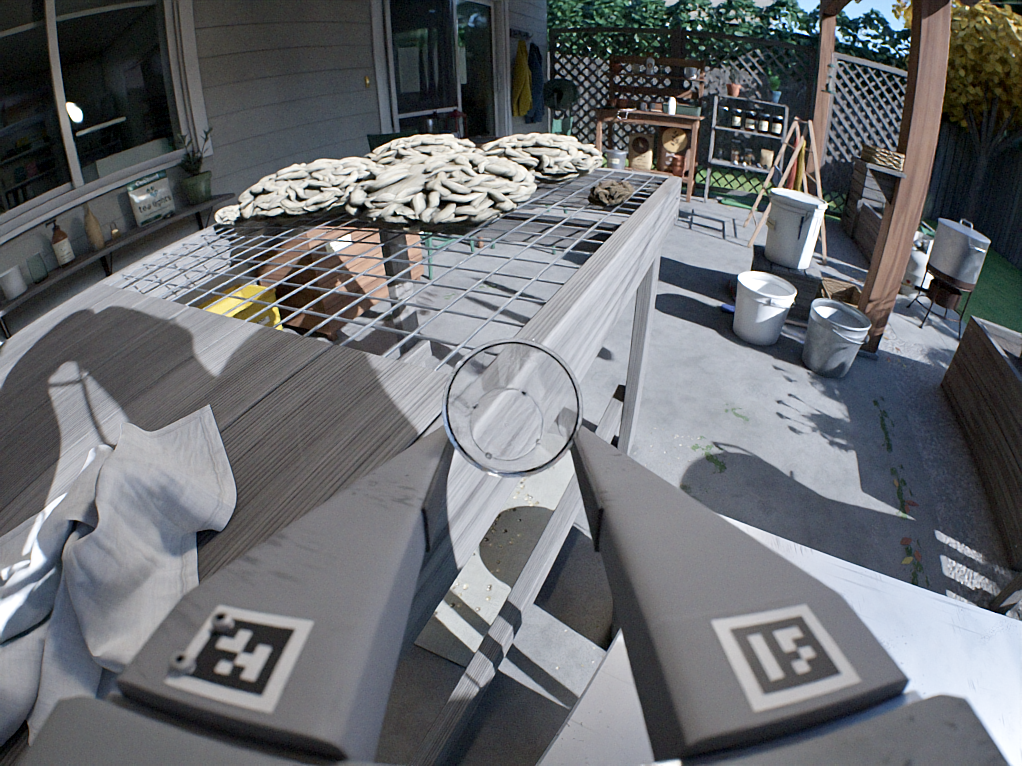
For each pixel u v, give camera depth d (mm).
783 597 65
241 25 1515
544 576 919
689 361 1891
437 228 619
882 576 214
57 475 244
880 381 1741
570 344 439
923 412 1548
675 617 64
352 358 362
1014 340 1359
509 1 3412
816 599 63
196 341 403
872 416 1549
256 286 1959
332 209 720
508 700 852
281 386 333
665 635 61
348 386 330
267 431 289
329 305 2001
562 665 917
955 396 1535
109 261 1385
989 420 1226
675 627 62
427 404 311
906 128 1314
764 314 1886
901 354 1929
